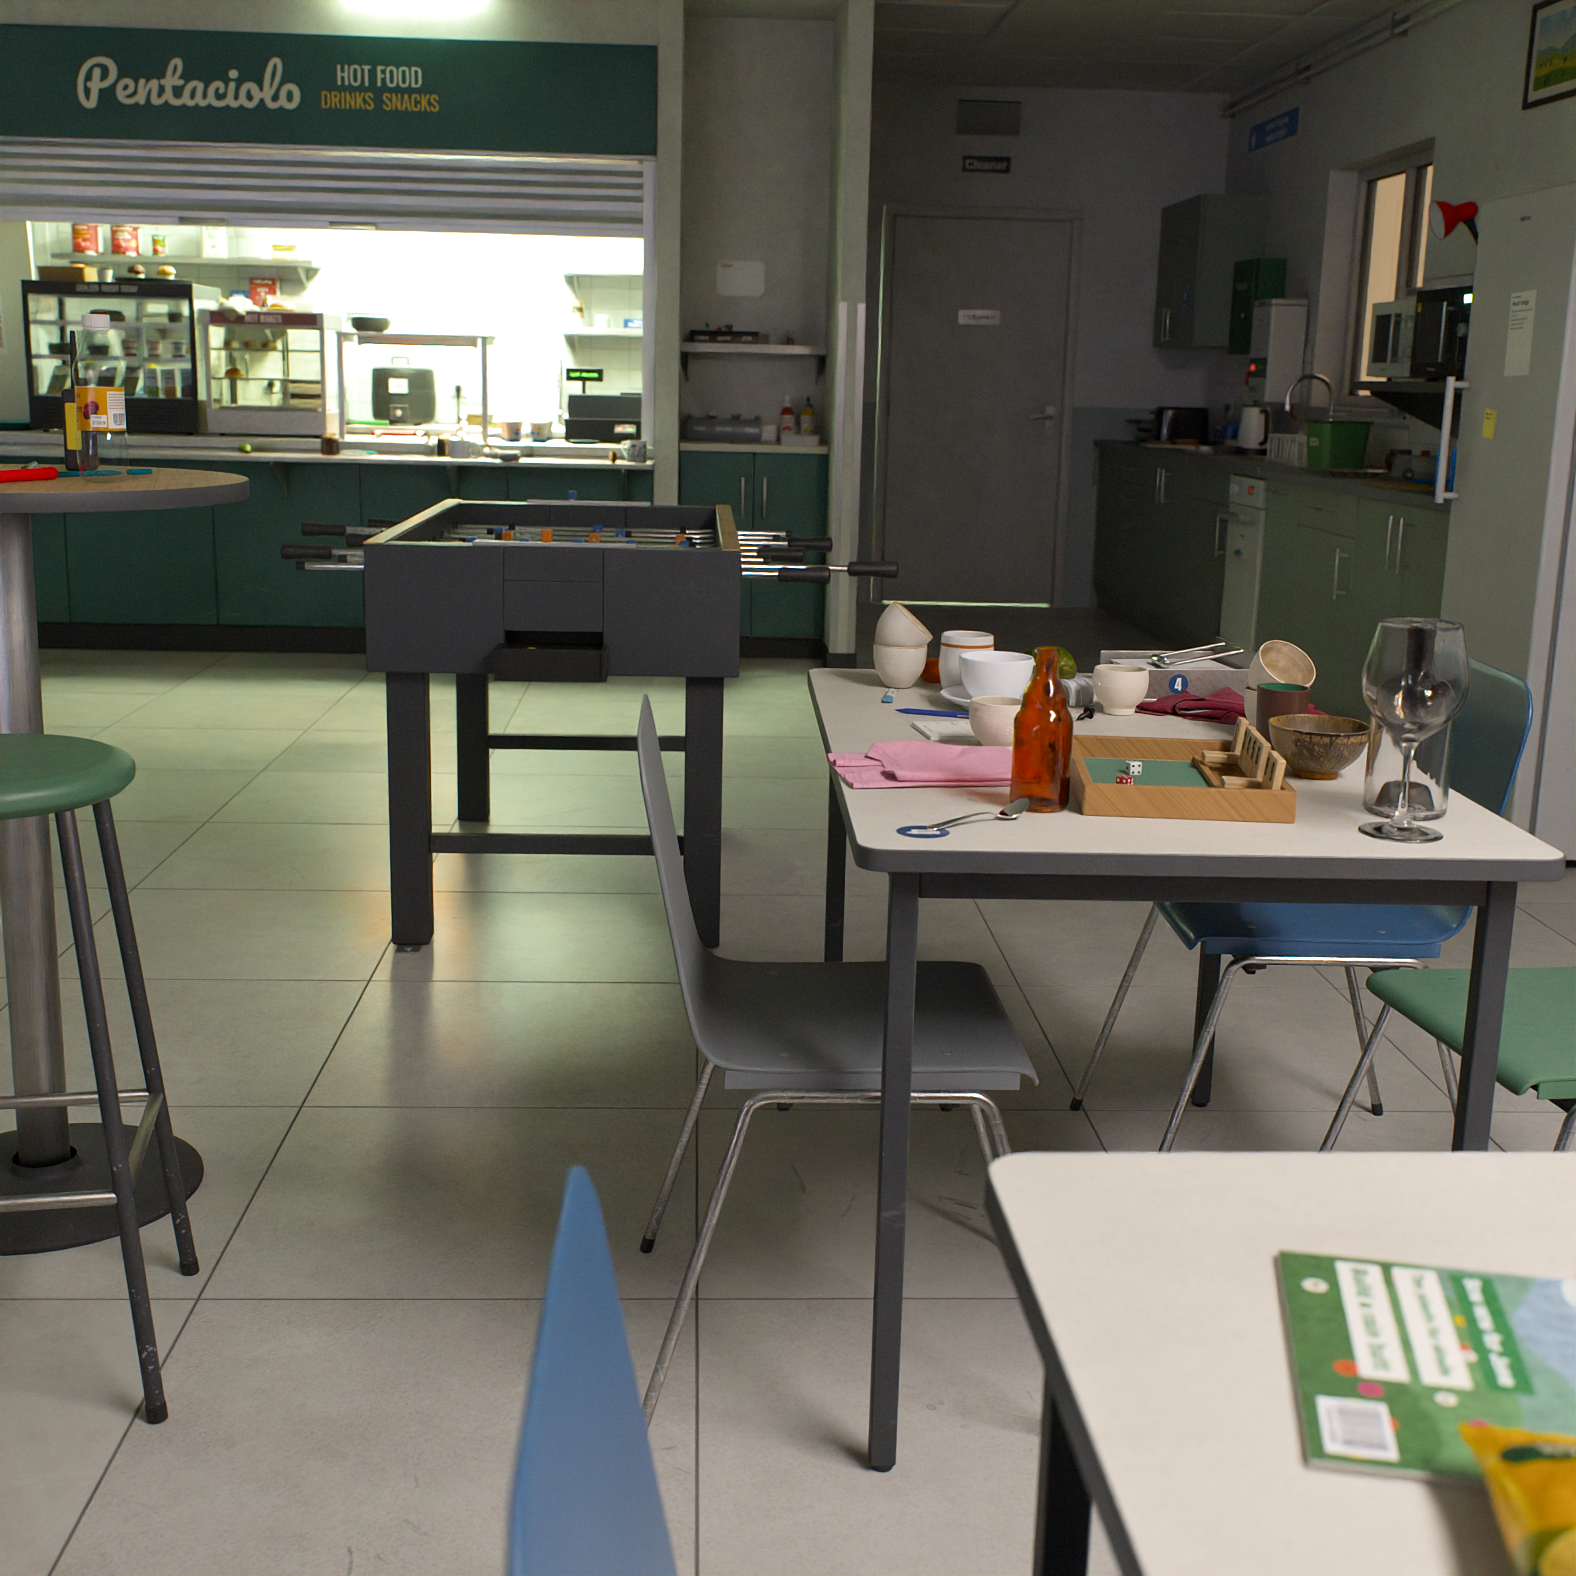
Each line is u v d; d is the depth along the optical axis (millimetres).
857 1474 2104
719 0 7643
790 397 8309
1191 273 9190
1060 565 10188
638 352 9842
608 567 3767
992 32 8114
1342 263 8258
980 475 10078
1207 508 7944
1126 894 1973
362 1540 1964
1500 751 2654
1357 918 2769
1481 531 4982
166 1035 3416
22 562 2564
